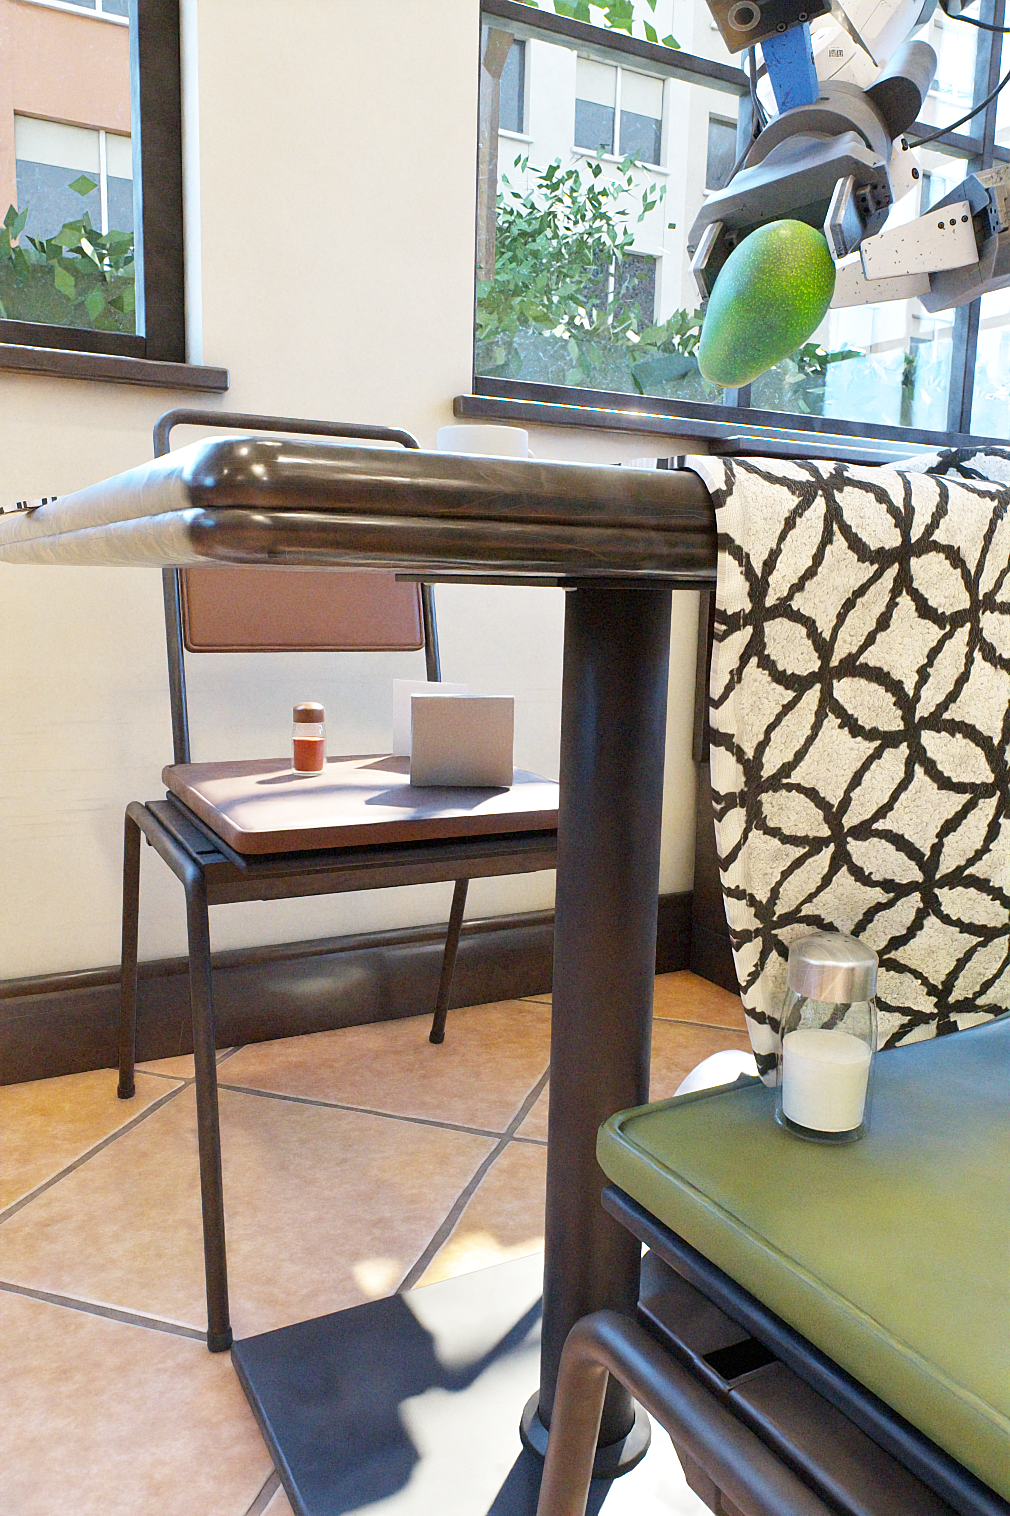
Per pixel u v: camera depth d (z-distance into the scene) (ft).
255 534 0.975
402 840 3.423
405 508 1.033
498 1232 3.937
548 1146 2.793
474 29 5.314
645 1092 2.724
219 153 4.868
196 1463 2.882
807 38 2.326
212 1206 3.288
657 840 2.632
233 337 5.007
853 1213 1.294
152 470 1.149
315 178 5.072
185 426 4.967
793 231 2.052
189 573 4.434
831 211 2.067
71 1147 4.440
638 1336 1.310
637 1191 1.444
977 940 1.514
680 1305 1.360
